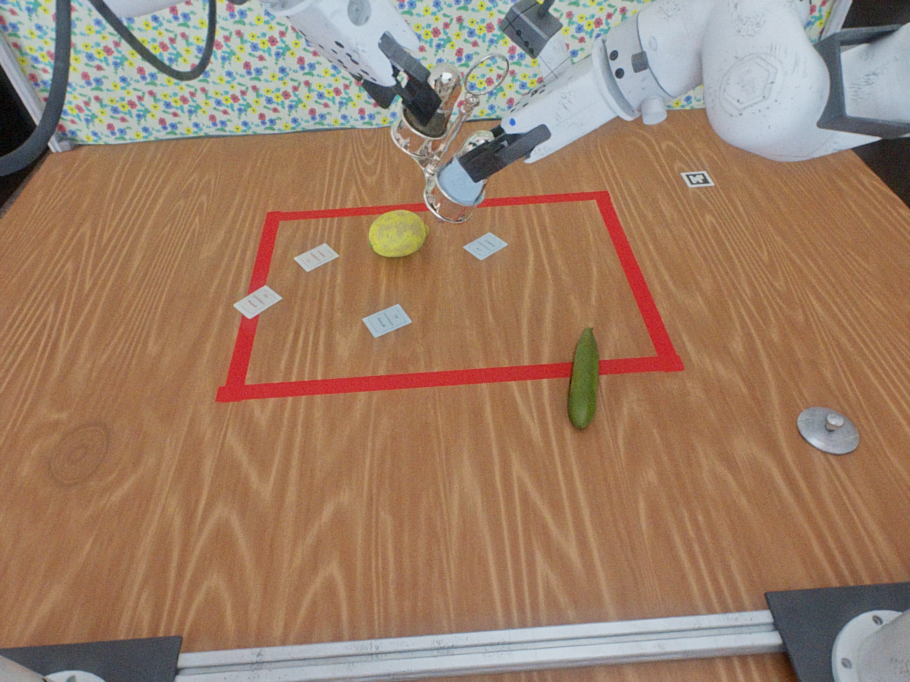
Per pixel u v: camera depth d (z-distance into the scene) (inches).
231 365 32.46
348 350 32.94
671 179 43.23
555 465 27.63
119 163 47.38
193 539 25.77
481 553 24.92
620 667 21.85
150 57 12.60
